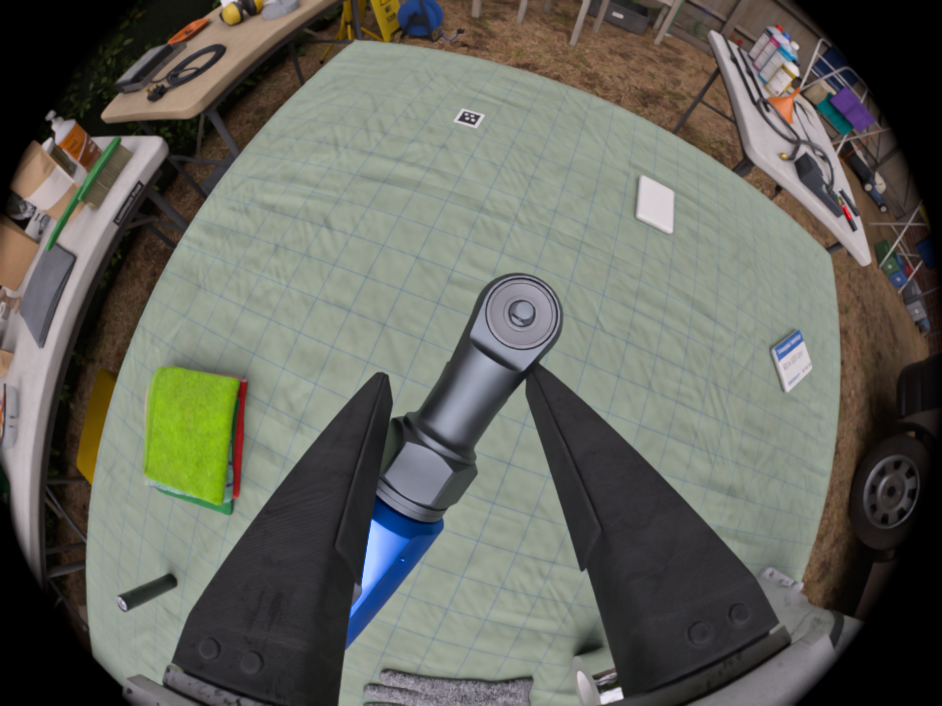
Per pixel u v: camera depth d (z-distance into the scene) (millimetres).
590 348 429
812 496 397
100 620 261
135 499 338
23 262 340
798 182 528
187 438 332
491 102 521
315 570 56
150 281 1130
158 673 258
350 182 464
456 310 429
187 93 476
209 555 336
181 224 682
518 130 507
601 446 86
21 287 351
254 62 570
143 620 286
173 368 354
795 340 445
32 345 330
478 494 382
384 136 489
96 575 288
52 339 339
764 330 458
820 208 524
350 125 493
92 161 402
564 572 365
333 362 406
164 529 335
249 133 1314
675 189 506
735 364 439
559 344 427
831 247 651
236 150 726
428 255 443
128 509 332
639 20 1669
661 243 475
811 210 550
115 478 340
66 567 365
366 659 322
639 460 80
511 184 478
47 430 349
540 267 449
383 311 423
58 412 853
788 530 382
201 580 325
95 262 399
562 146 505
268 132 486
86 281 390
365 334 416
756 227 510
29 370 318
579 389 416
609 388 419
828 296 498
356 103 507
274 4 544
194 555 333
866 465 1021
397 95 515
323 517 68
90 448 683
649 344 436
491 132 502
